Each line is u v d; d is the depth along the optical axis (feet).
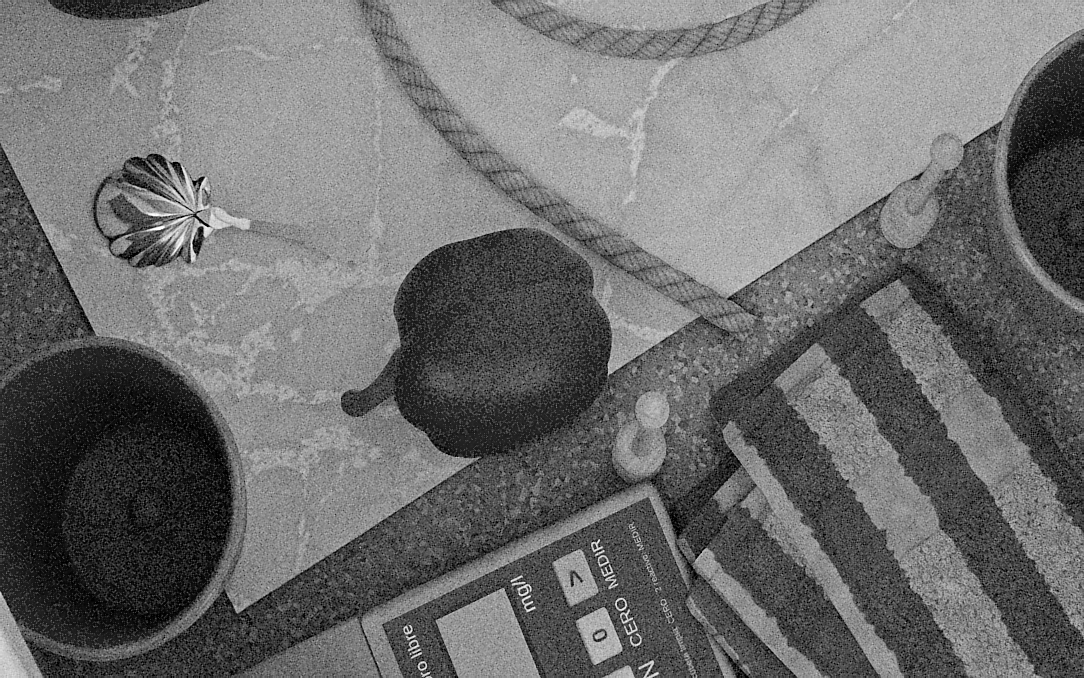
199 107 3.127
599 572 2.928
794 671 2.928
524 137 3.120
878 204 3.115
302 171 3.113
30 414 2.847
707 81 3.132
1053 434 3.064
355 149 3.118
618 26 3.145
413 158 3.115
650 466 2.972
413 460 3.050
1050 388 3.074
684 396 3.073
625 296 3.085
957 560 2.932
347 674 2.852
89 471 3.030
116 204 3.083
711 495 3.037
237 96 3.130
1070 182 3.092
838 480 2.948
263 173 3.112
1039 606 2.923
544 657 2.891
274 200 3.106
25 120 3.125
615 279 3.089
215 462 3.020
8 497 2.865
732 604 2.929
